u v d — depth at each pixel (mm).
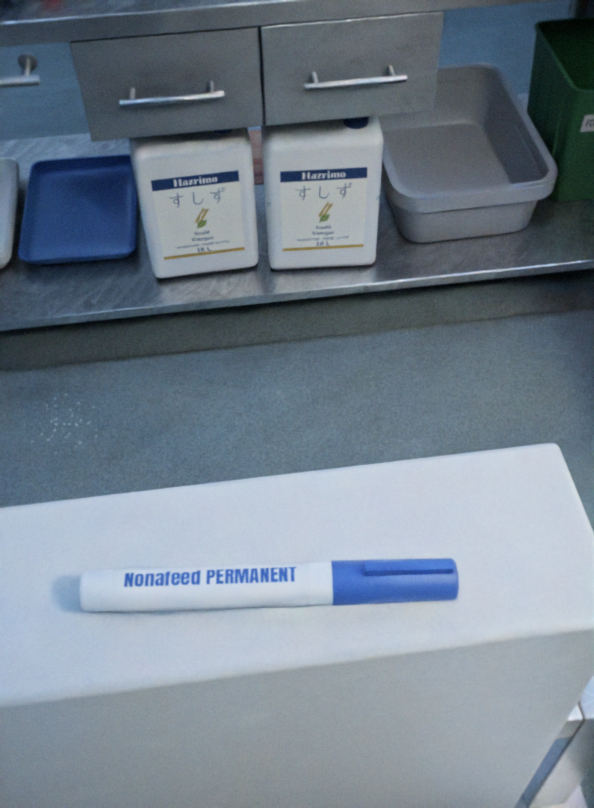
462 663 340
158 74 1461
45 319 1873
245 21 1403
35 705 319
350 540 354
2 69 2873
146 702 330
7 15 1369
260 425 1930
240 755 387
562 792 639
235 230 1855
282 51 1458
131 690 320
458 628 329
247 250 1902
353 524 358
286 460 1870
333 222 1842
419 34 1466
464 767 443
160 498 368
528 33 2952
